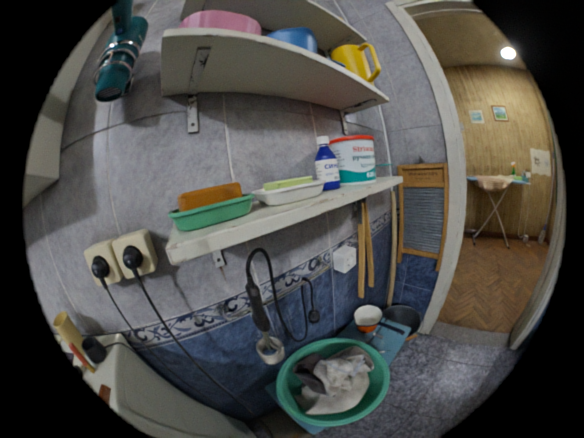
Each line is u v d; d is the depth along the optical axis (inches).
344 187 14.25
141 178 8.35
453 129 17.55
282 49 7.23
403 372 18.85
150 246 8.36
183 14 5.54
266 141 14.18
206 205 7.23
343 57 14.52
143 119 7.72
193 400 7.71
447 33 18.72
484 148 45.52
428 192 24.42
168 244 5.22
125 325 6.49
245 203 8.12
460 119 52.88
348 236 22.46
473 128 47.79
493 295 21.15
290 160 15.86
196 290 11.07
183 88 8.48
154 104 8.00
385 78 24.33
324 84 12.62
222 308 12.08
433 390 9.69
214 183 11.81
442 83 15.78
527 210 23.59
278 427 11.26
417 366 18.52
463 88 42.45
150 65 6.63
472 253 46.73
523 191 25.77
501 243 38.57
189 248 5.49
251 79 10.27
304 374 13.19
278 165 15.11
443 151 20.71
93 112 4.36
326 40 15.26
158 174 9.15
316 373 12.39
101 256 5.40
